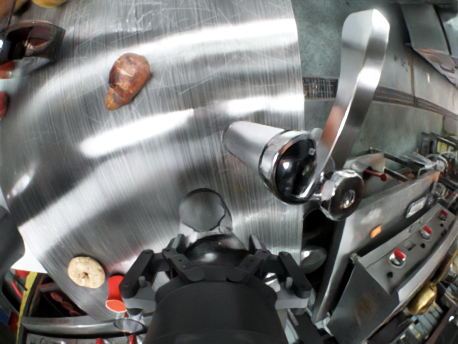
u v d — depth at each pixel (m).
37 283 0.578
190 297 0.074
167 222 0.324
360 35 0.065
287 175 0.131
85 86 0.170
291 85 0.268
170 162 0.275
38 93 0.127
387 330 0.572
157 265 0.151
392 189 0.664
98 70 0.166
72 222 0.256
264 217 0.388
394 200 0.660
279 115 0.290
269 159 0.132
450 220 0.674
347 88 0.084
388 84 1.047
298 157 0.126
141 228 0.312
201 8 0.166
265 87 0.260
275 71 0.250
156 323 0.065
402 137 1.383
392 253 0.603
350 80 0.081
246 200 0.354
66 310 0.649
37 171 0.188
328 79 0.935
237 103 0.261
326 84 0.946
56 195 0.223
